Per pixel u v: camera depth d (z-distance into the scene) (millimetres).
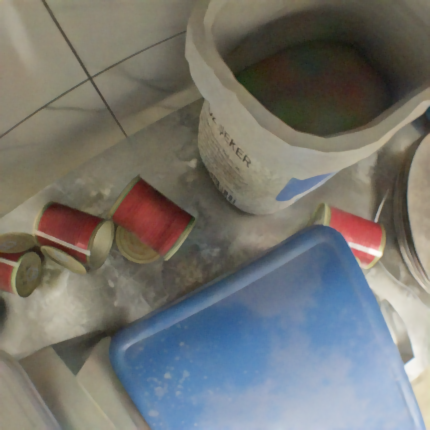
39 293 490
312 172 203
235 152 303
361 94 359
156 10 339
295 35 338
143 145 533
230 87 193
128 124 582
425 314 478
